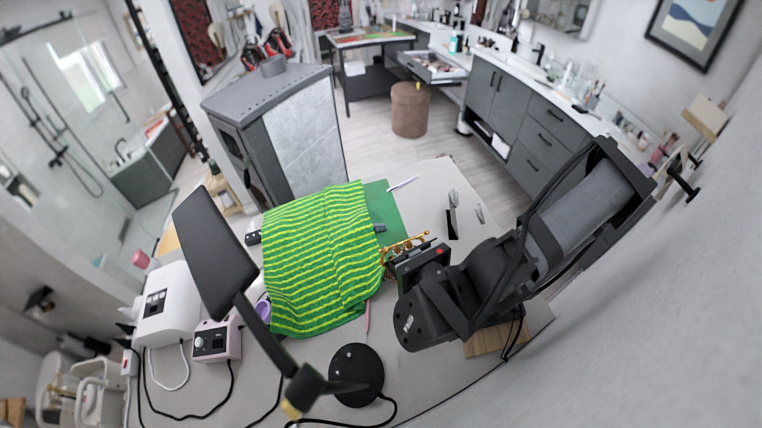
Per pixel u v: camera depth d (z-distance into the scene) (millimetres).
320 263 552
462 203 698
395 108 2020
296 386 107
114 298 651
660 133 733
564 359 189
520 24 1444
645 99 764
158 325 321
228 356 359
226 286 142
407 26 2379
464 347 440
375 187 723
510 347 409
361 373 398
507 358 428
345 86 2184
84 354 571
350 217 625
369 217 600
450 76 1651
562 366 176
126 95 1435
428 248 346
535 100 1142
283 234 584
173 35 593
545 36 1278
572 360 170
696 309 60
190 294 421
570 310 414
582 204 196
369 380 391
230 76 1278
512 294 362
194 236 168
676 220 208
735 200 70
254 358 404
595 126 830
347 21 2073
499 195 1784
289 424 229
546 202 1290
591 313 259
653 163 709
